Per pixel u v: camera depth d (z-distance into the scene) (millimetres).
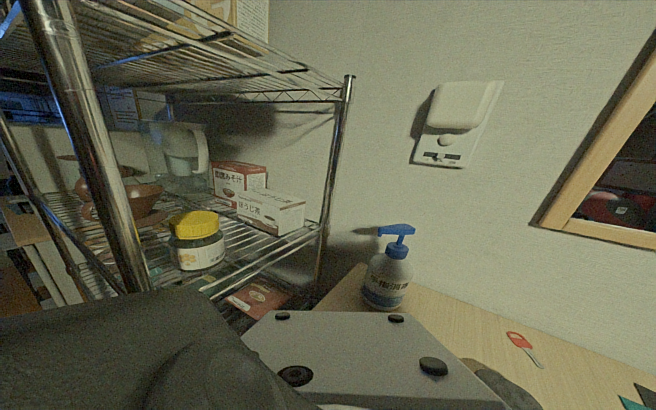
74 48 117
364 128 401
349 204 470
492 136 306
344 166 448
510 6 261
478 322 343
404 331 73
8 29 166
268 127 528
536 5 250
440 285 414
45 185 582
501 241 339
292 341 65
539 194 298
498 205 327
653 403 246
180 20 232
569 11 239
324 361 54
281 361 54
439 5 294
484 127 296
